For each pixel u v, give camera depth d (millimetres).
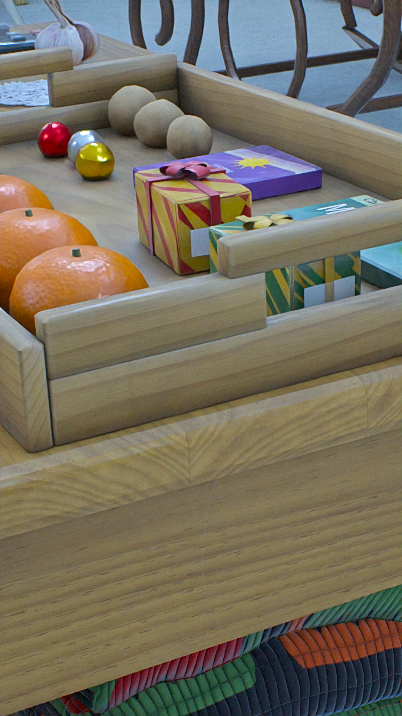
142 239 766
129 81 1020
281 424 595
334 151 870
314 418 602
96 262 601
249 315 586
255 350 594
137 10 3115
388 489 682
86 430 567
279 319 599
